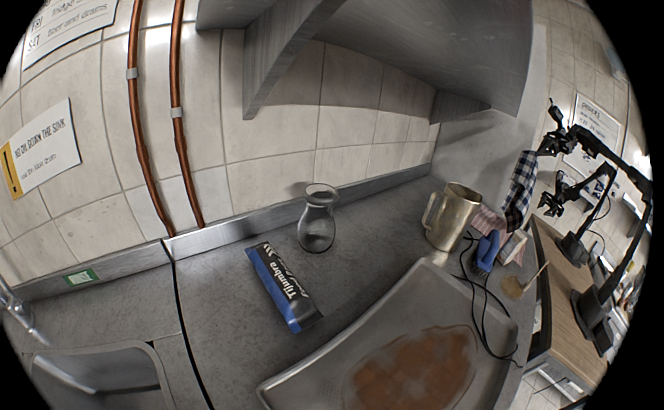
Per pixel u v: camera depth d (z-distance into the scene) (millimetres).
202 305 254
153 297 237
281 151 374
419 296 298
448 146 753
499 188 584
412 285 320
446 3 75
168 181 265
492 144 567
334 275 342
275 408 139
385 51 288
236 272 325
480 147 619
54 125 76
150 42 139
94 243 195
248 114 275
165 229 295
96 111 132
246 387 160
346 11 146
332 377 184
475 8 61
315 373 188
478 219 540
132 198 231
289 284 261
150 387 197
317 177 467
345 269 356
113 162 187
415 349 212
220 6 118
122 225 232
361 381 177
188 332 207
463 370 161
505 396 85
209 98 245
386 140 558
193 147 268
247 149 330
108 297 194
